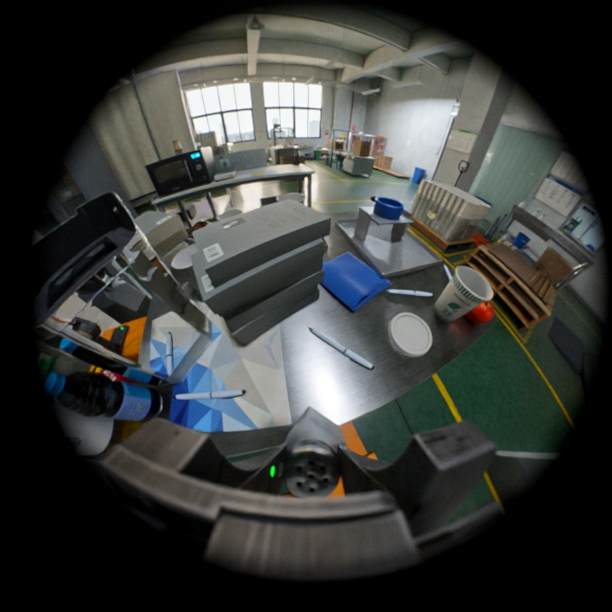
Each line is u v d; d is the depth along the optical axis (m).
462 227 1.750
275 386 0.229
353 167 4.264
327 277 0.359
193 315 0.221
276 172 1.210
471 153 1.967
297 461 0.078
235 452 0.162
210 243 0.171
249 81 3.534
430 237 2.127
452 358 0.257
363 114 6.059
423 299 0.352
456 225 1.723
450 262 1.798
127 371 0.130
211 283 0.168
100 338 0.092
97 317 0.088
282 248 0.196
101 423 0.094
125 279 0.110
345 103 5.292
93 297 0.082
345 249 0.462
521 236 1.922
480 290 0.258
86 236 0.118
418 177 4.854
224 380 0.226
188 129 0.924
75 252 0.108
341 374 0.245
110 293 0.098
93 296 0.082
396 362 0.258
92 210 0.111
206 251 0.161
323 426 0.122
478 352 1.022
